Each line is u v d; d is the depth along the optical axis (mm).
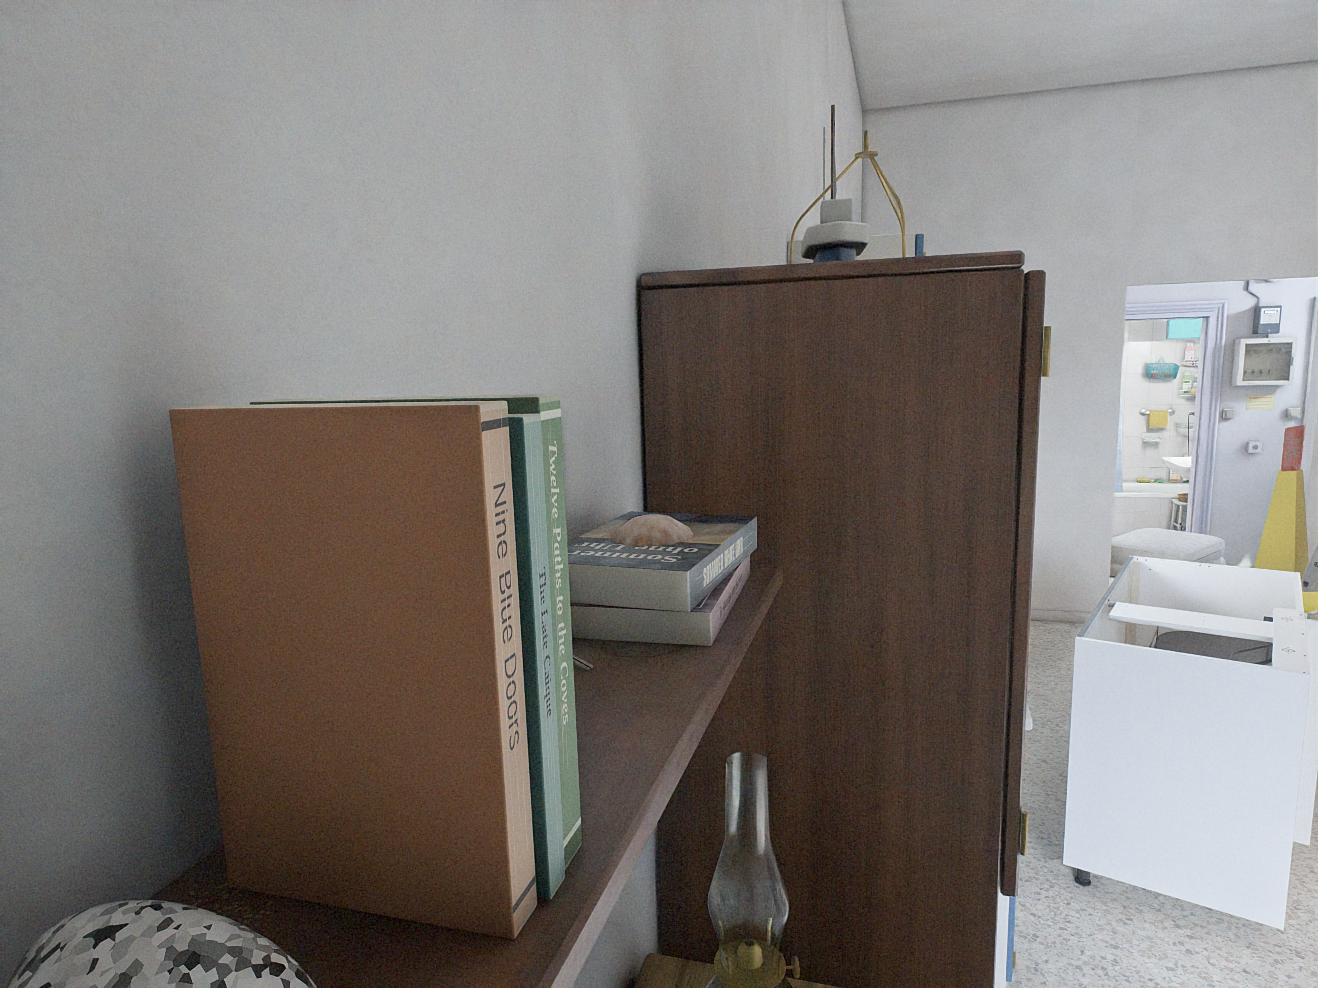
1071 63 4604
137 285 335
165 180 347
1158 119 4949
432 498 287
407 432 286
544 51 703
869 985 1009
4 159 285
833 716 966
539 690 316
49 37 299
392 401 334
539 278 701
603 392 855
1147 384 7991
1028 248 5259
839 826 986
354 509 297
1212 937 2601
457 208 572
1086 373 5284
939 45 4262
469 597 290
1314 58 4651
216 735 334
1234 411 6288
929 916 973
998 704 910
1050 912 2738
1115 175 5059
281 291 412
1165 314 6298
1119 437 7541
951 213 5350
